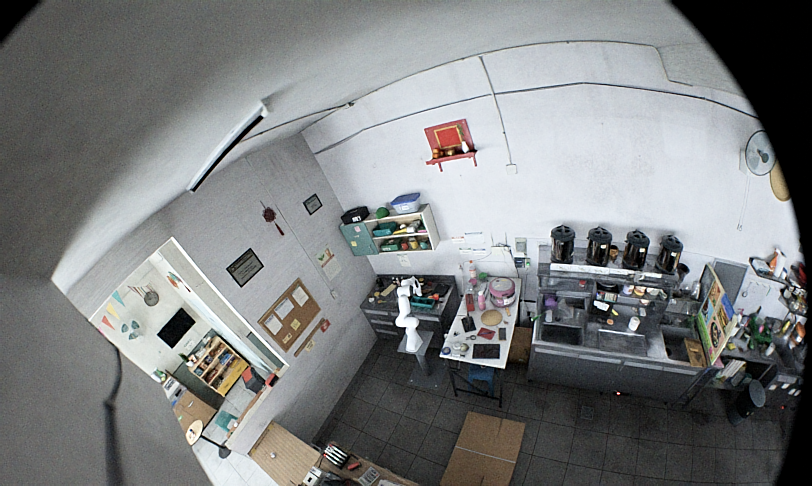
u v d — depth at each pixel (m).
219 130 0.820
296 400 2.879
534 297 2.498
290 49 0.424
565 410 2.044
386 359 3.743
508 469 1.898
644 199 1.038
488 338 2.115
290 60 0.497
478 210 2.164
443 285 3.031
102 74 0.131
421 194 2.374
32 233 0.283
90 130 0.225
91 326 0.758
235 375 4.925
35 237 0.308
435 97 1.520
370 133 2.084
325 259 2.975
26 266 0.342
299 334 2.801
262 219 2.280
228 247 2.068
